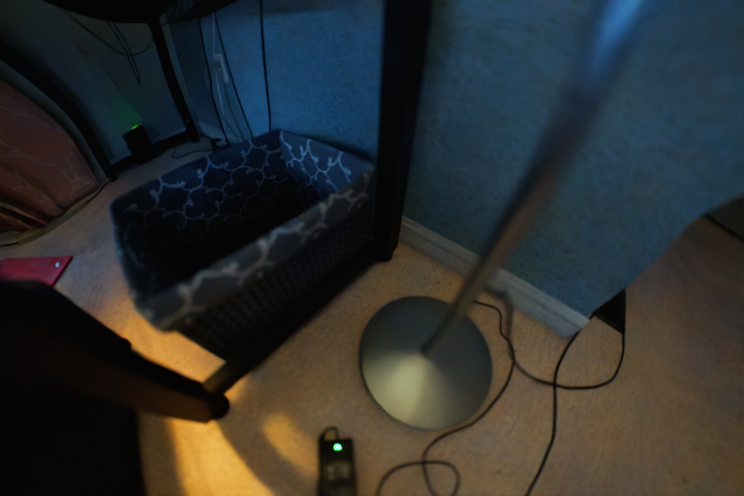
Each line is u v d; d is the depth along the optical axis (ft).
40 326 0.347
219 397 1.182
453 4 0.883
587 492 0.902
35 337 0.344
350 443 1.117
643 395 1.235
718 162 0.567
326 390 1.375
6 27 1.879
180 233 1.687
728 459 0.975
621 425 1.132
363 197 1.474
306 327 1.648
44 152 2.140
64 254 2.042
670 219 0.765
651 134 0.663
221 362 1.450
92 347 0.502
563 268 1.368
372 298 1.826
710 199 0.615
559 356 1.515
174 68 3.241
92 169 2.982
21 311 0.330
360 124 1.769
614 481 0.909
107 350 0.573
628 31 0.208
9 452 0.560
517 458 1.116
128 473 0.840
